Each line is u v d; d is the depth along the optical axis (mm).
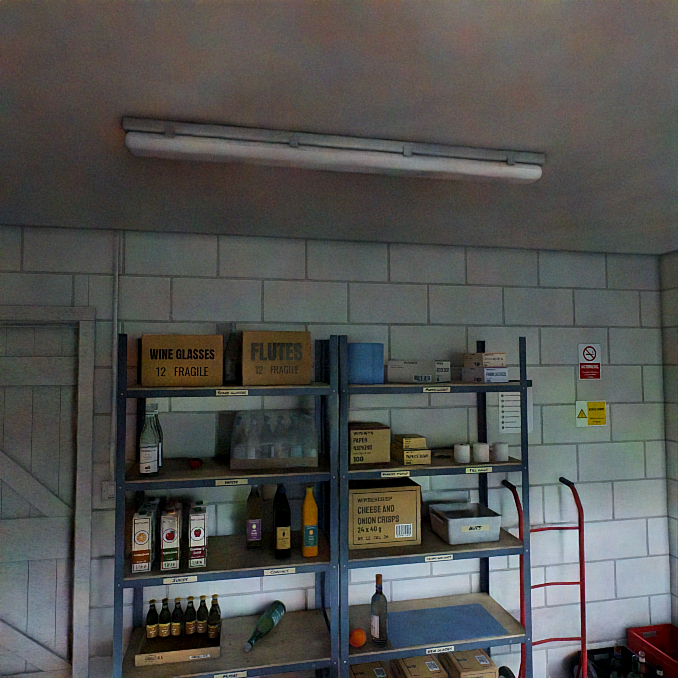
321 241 2610
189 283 2469
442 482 2679
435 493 2668
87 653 2289
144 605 2360
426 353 2696
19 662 2405
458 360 2730
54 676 2414
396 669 2425
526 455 2313
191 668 2023
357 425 2357
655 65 1088
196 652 2084
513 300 2812
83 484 2319
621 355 2932
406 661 2389
